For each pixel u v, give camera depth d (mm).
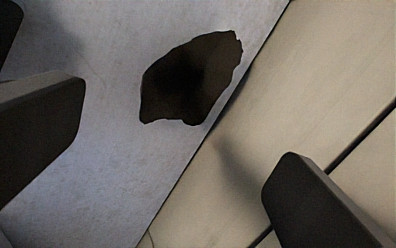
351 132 126
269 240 156
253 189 172
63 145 59
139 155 192
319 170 62
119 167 189
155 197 244
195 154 234
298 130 151
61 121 53
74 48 118
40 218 183
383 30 121
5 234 176
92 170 177
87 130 153
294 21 165
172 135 196
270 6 159
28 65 113
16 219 172
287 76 163
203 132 213
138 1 118
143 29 128
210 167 214
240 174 184
